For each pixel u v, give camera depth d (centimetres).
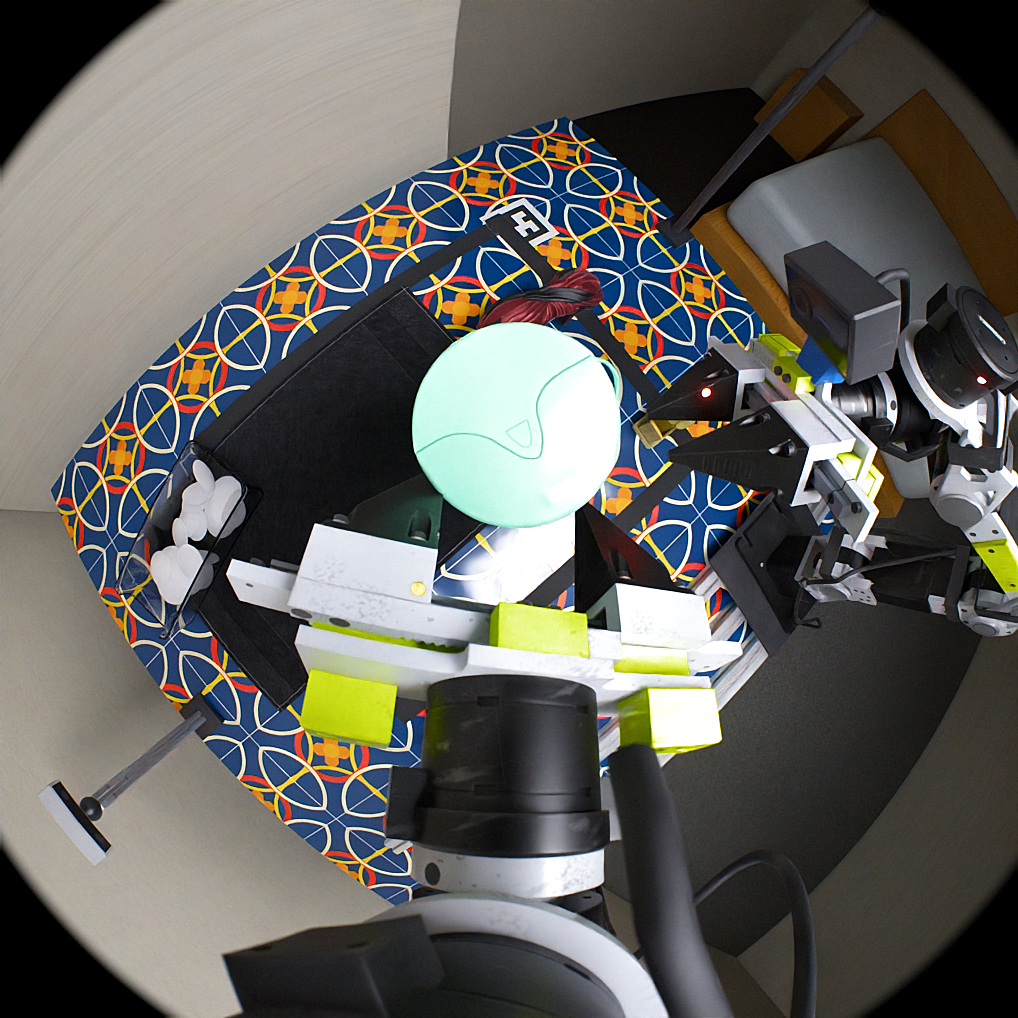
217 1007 19.5
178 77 19.4
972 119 71.7
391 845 51.5
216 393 53.0
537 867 8.2
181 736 42.1
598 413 16.4
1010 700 141.6
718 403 25.3
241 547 52.7
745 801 152.2
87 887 20.2
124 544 49.2
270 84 29.1
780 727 155.9
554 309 48.9
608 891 138.3
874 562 42.8
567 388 16.1
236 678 51.9
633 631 14.5
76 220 23.9
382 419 56.9
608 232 64.6
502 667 11.2
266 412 54.0
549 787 9.7
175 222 37.5
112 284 36.3
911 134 114.7
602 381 16.0
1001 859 71.0
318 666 12.2
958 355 14.1
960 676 191.5
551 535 60.6
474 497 17.5
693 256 67.4
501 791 9.5
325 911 54.4
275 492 54.0
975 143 82.1
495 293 60.7
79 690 43.9
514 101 120.3
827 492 17.7
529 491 17.3
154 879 31.5
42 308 27.9
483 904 5.8
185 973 21.2
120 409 49.6
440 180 60.0
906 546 39.2
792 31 116.2
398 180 63.6
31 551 47.8
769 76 160.8
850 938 111.5
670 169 158.8
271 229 53.4
